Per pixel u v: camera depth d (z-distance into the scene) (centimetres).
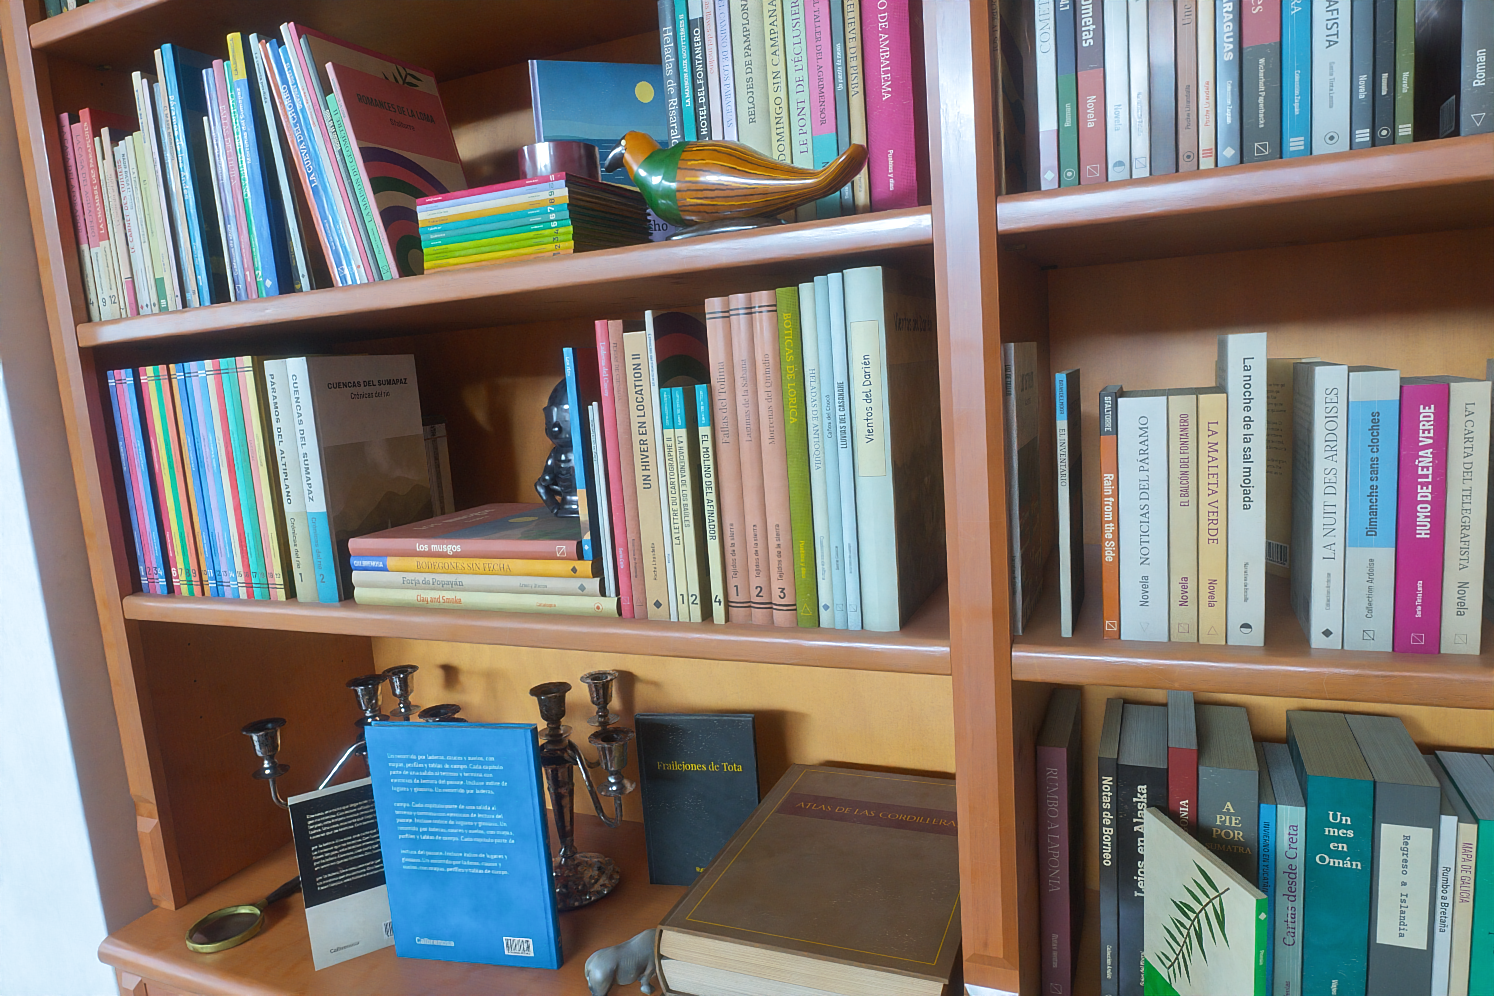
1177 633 68.8
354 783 106.5
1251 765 81.9
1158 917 81.9
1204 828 83.2
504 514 109.6
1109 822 86.5
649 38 115.2
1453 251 86.6
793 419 77.0
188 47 108.1
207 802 124.3
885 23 79.8
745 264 74.6
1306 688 63.1
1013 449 71.3
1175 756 83.3
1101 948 88.7
